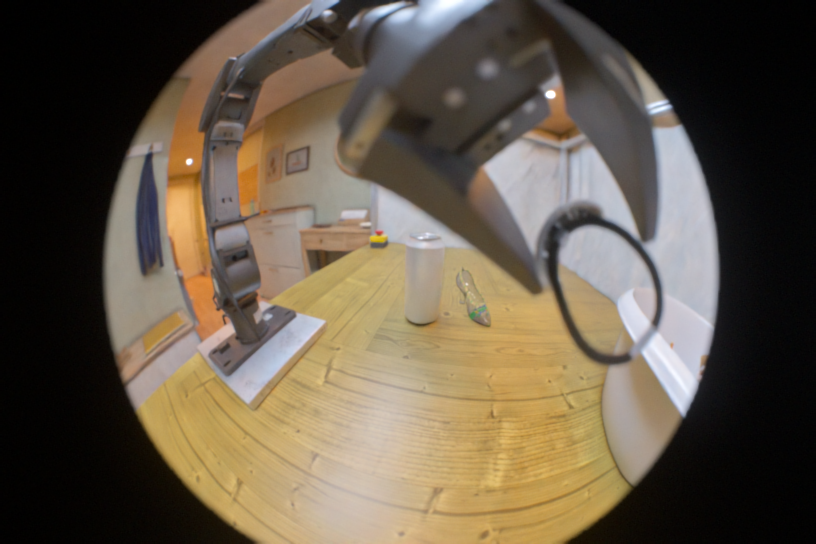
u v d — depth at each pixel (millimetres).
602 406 114
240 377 154
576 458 74
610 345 221
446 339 306
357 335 307
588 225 62
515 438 129
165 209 405
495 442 131
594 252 526
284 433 121
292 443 114
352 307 392
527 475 82
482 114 52
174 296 557
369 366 243
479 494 77
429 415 173
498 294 466
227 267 161
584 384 167
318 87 1057
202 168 103
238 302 195
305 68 716
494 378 219
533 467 89
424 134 56
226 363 157
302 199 1543
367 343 290
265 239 1491
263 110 1104
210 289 1805
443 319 363
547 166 712
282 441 111
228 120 111
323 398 181
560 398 161
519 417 154
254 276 199
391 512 65
